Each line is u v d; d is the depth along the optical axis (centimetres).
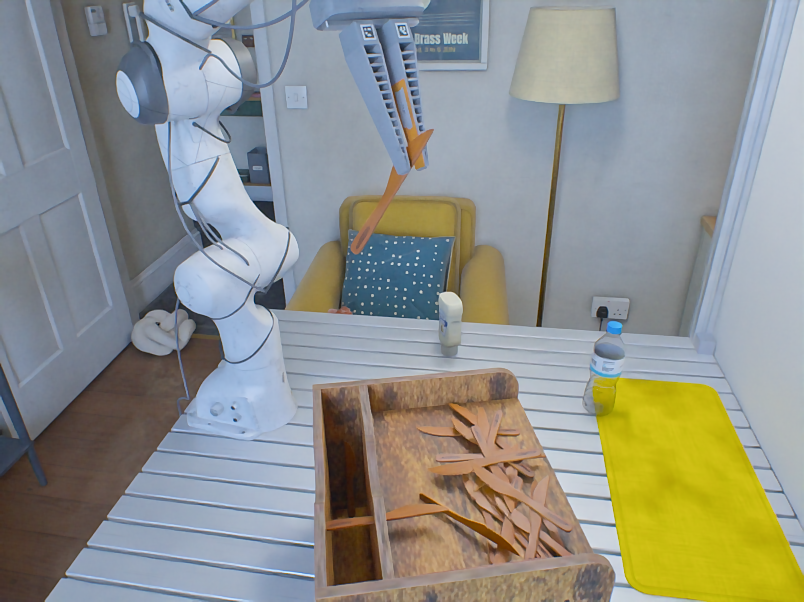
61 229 250.6
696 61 207.4
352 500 98.1
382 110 56.2
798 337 102.4
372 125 237.2
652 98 215.5
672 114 216.8
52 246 246.6
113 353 290.9
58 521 205.1
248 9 425.4
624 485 105.6
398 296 208.4
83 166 261.4
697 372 135.1
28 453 211.5
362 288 212.2
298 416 124.4
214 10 78.7
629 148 225.0
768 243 116.1
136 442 239.8
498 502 74.0
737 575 89.2
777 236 112.5
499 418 86.5
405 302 208.1
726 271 135.0
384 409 92.2
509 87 221.9
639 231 239.4
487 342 147.7
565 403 126.5
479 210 246.5
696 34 203.5
